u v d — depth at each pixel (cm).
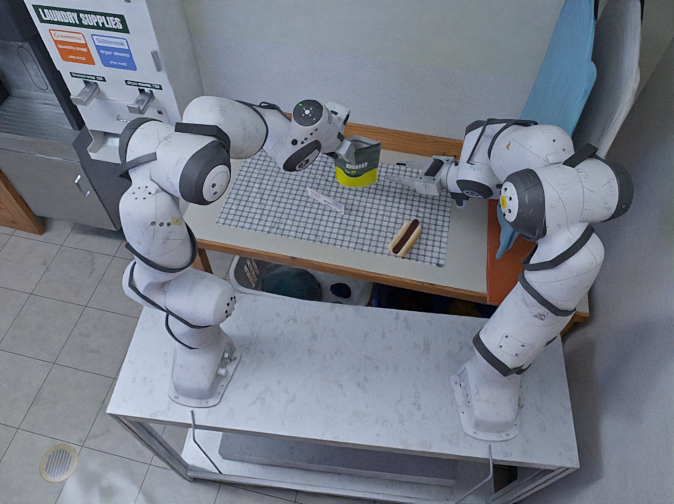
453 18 142.5
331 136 124.9
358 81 166.9
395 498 185.5
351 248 160.9
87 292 250.6
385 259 158.7
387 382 134.2
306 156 120.2
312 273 238.2
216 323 107.7
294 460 182.4
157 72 155.8
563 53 115.9
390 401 131.3
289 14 152.9
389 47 154.4
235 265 208.6
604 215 83.1
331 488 187.4
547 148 86.7
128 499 197.1
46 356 231.0
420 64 156.7
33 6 145.5
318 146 121.6
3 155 205.5
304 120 115.2
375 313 145.9
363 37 153.7
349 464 181.7
